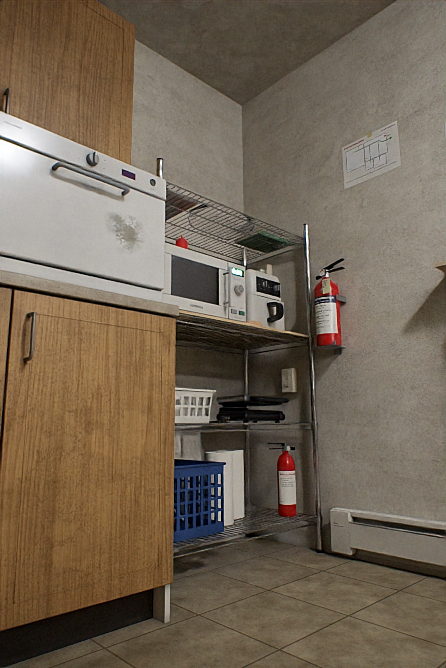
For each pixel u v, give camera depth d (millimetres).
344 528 1963
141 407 1362
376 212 2107
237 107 2845
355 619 1350
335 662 1107
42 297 1210
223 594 1558
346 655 1140
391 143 2094
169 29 2315
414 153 2009
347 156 2257
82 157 1386
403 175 2033
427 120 1984
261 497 2384
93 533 1211
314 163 2402
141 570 1287
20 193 1246
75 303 1270
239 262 2657
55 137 1336
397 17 2152
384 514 1889
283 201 2525
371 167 2153
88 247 1359
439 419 1799
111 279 1417
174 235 2273
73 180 1358
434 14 2021
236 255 2551
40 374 1178
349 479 2042
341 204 2250
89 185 1391
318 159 2386
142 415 1361
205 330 2044
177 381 2242
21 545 1091
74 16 1750
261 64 2544
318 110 2426
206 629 1292
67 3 1737
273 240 2354
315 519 2083
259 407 2469
